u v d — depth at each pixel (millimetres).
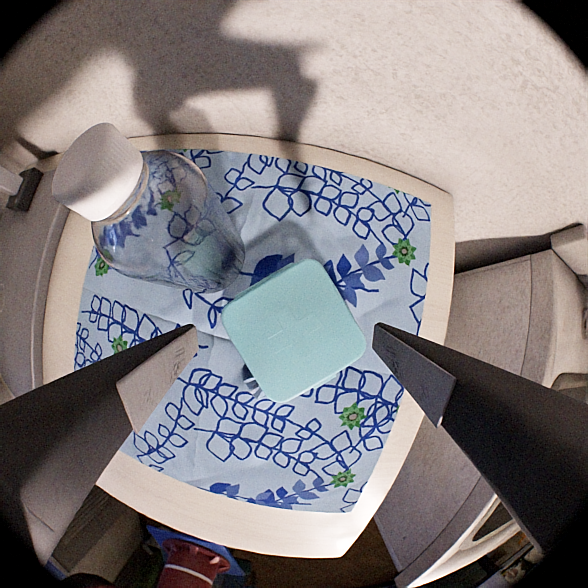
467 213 203
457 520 127
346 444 155
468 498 139
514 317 197
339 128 157
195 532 139
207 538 138
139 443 151
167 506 143
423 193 180
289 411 158
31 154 166
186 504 145
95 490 522
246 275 169
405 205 177
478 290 285
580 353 124
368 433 156
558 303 131
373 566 786
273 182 177
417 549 142
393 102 111
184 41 74
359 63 87
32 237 150
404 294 169
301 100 134
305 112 147
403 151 159
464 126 101
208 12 52
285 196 176
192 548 253
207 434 155
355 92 114
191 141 184
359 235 174
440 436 266
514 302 201
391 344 86
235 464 152
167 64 94
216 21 61
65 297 166
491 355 225
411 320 167
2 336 134
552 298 134
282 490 149
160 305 165
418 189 181
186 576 159
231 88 127
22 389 128
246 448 154
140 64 87
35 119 92
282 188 176
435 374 55
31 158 179
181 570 173
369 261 171
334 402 159
